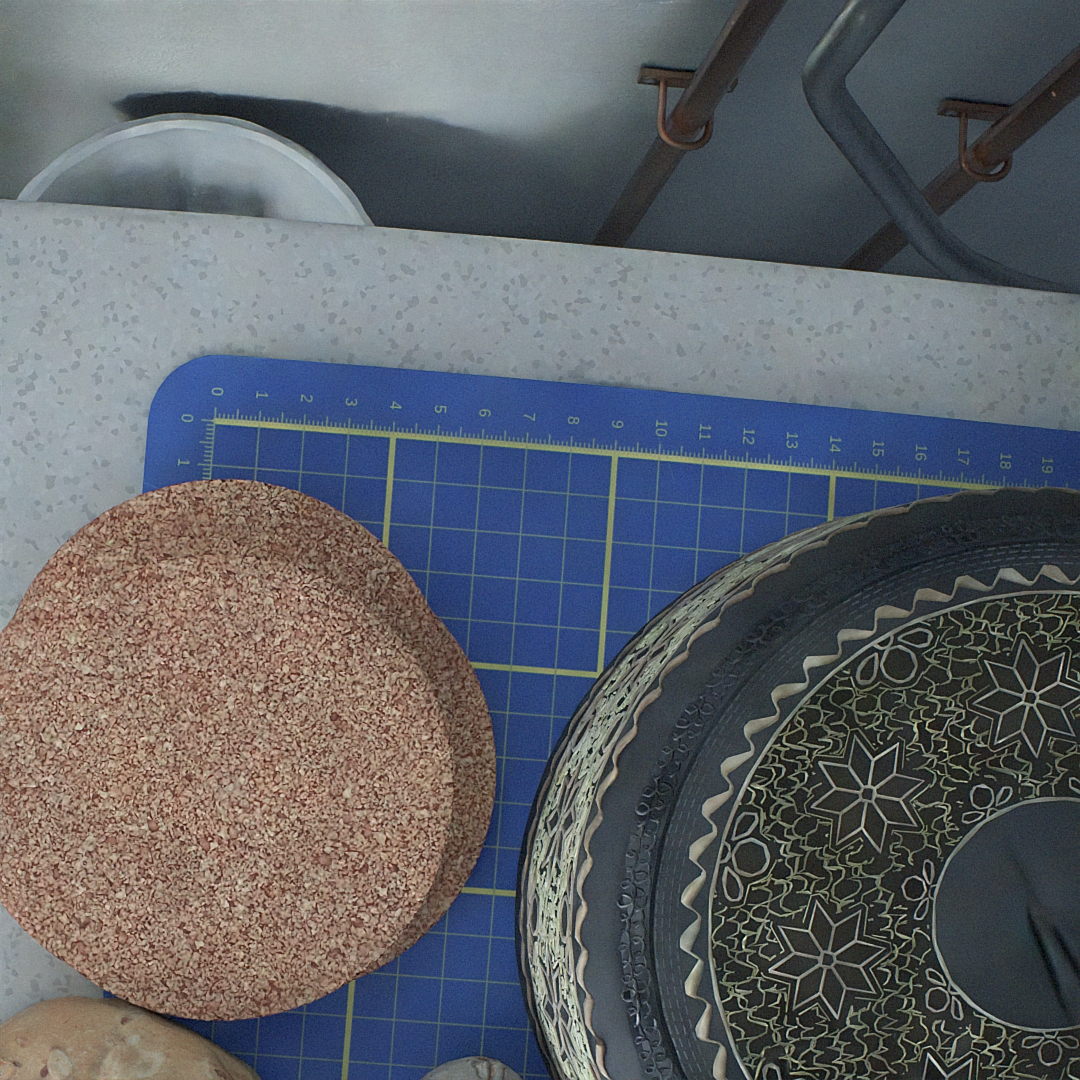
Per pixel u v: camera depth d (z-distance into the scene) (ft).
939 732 1.543
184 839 1.742
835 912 1.544
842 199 4.210
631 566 1.815
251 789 1.742
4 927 1.827
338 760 1.743
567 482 1.815
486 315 1.827
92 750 1.744
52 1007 1.752
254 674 1.743
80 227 1.827
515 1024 1.815
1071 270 4.526
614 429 1.815
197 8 3.493
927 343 1.827
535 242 1.832
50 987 1.827
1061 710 1.543
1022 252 4.436
